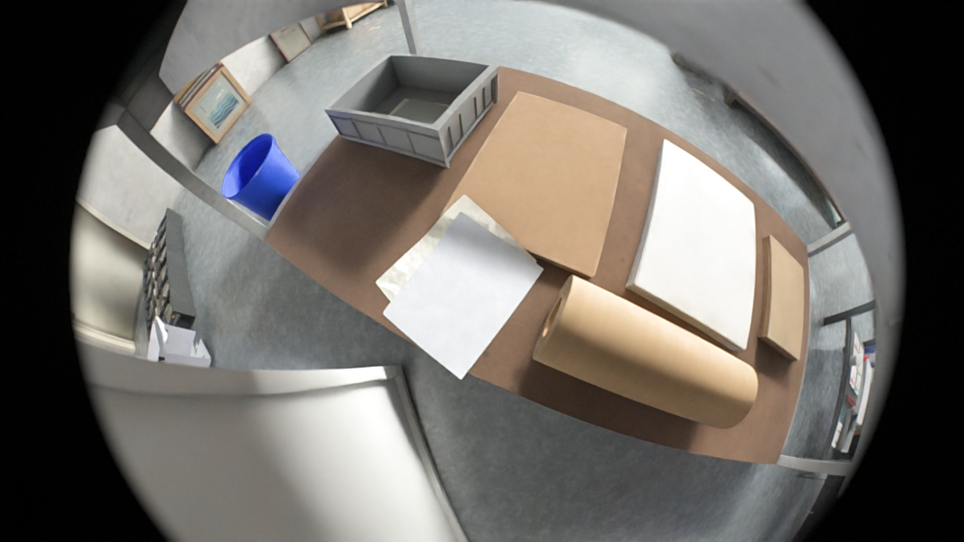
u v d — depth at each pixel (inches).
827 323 22.22
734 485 18.37
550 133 25.73
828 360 20.66
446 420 25.02
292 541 4.55
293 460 8.00
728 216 21.67
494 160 24.73
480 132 26.98
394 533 11.48
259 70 45.88
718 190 22.66
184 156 35.62
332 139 28.77
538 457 23.52
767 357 18.38
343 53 48.29
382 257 23.11
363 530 9.17
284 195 28.10
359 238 23.75
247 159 25.40
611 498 21.18
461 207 22.96
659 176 23.11
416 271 22.59
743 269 19.86
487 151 25.10
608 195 23.38
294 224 24.67
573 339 14.92
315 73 46.23
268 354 27.00
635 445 23.10
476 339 20.89
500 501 21.99
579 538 19.56
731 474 19.27
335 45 51.41
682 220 21.54
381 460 15.76
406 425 23.21
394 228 23.89
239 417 6.21
